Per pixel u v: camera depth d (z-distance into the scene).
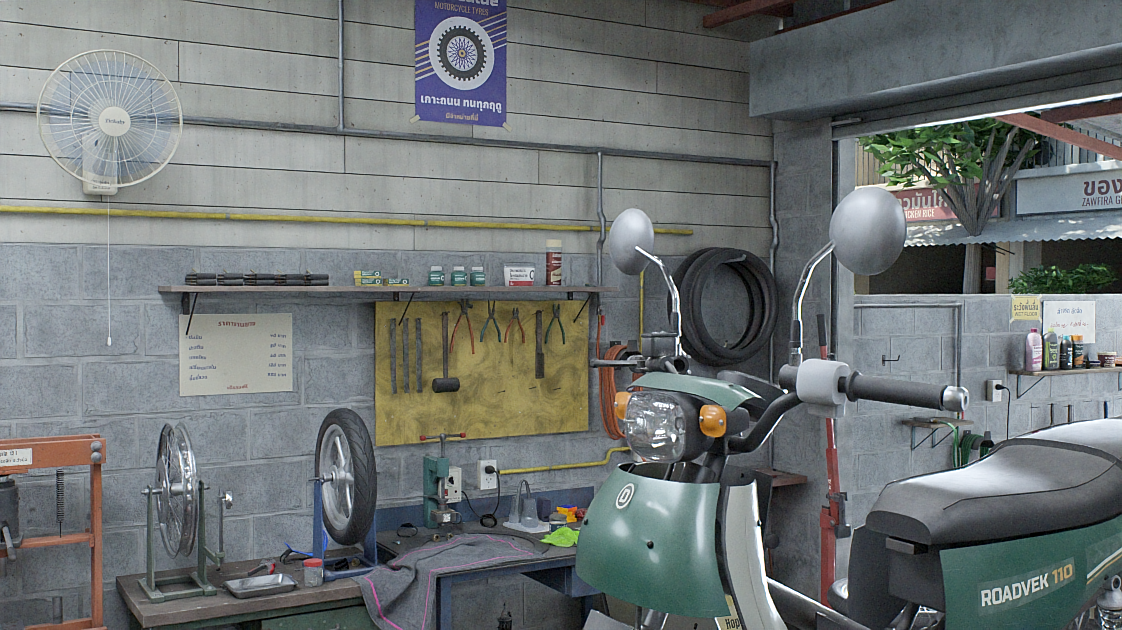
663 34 5.105
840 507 4.436
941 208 20.329
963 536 1.742
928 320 6.032
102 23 3.882
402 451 4.486
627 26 5.003
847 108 4.790
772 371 5.431
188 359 4.042
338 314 4.333
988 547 1.736
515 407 4.705
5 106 3.697
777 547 5.449
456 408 4.564
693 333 4.997
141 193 3.962
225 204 4.114
